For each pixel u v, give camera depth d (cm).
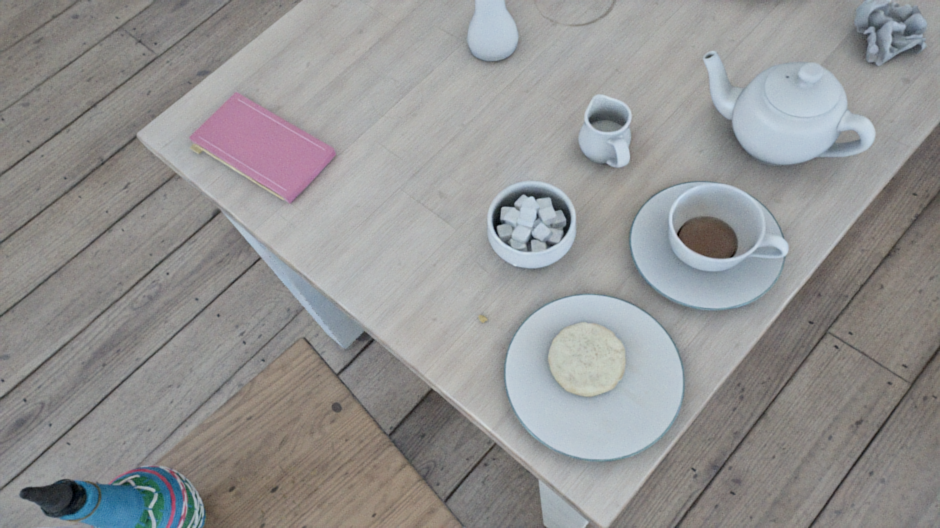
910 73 78.0
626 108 72.2
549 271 72.0
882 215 152.4
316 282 74.1
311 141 80.2
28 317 161.4
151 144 83.9
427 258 74.0
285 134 80.9
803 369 140.1
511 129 80.0
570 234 67.4
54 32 199.1
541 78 82.7
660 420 63.3
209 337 155.0
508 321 70.1
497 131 80.1
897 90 77.3
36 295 163.7
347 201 78.0
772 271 67.9
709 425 137.1
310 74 86.2
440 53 85.7
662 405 64.0
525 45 85.0
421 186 77.9
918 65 78.4
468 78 83.7
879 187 72.6
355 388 146.8
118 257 165.9
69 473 145.0
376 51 86.8
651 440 62.5
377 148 80.6
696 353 67.0
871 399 136.5
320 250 75.6
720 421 137.2
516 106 81.3
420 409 143.7
